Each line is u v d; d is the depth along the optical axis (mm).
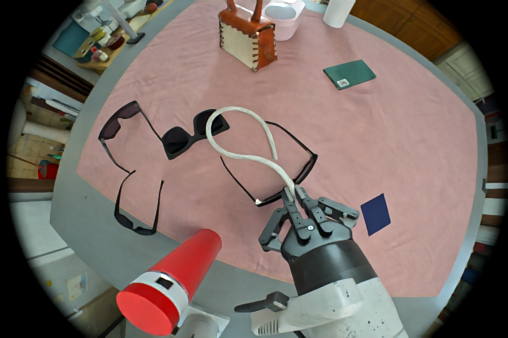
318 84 343
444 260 288
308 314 57
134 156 326
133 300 86
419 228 304
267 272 299
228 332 279
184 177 321
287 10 261
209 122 299
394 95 343
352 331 57
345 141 328
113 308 801
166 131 331
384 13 784
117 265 297
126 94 345
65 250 403
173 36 366
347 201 314
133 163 324
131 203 314
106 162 325
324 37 363
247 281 298
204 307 289
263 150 326
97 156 327
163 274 128
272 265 301
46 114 886
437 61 870
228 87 342
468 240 292
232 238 308
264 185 319
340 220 174
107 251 301
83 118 342
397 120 335
